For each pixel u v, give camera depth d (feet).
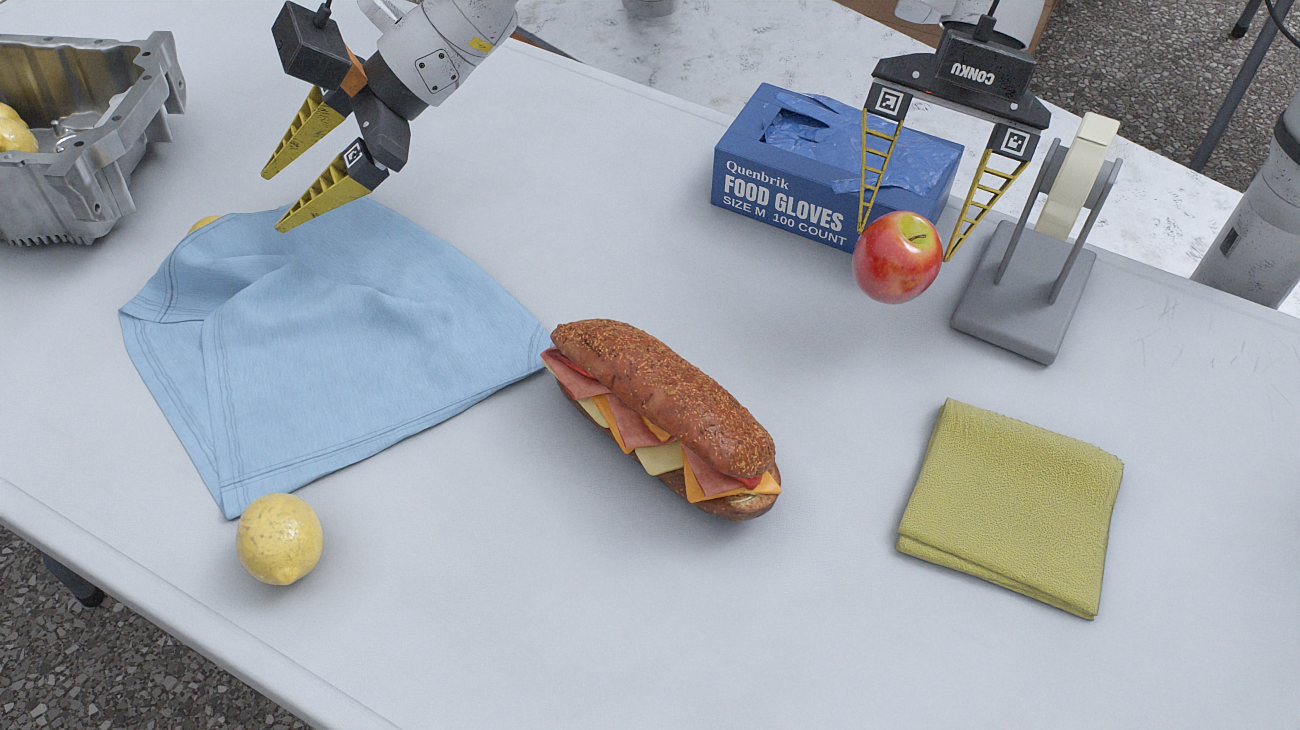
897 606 2.499
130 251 3.236
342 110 3.028
